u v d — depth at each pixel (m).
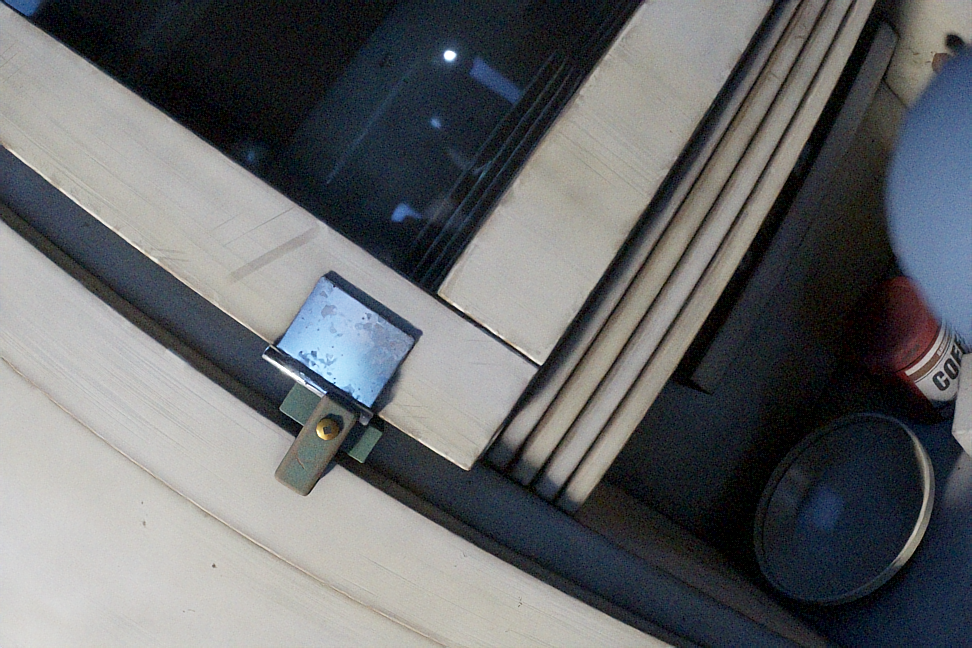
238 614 0.222
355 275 0.211
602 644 0.241
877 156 0.590
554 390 0.249
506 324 0.221
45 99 0.185
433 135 0.513
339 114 0.499
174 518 0.215
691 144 0.250
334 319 0.209
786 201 0.525
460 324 0.219
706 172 0.251
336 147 0.501
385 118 0.505
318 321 0.209
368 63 0.498
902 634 0.348
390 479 0.236
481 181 0.270
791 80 0.253
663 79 0.222
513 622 0.233
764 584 0.517
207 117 0.317
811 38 0.255
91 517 0.209
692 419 0.577
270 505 0.214
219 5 0.244
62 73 0.185
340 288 0.209
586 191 0.221
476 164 0.273
